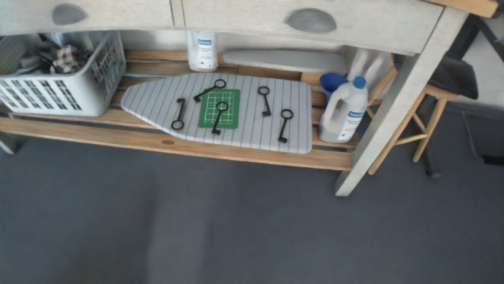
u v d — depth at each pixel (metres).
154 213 1.053
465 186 1.131
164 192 1.106
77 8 0.519
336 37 0.533
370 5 0.464
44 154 1.189
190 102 0.988
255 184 1.138
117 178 1.134
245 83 1.048
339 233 1.020
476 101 1.334
